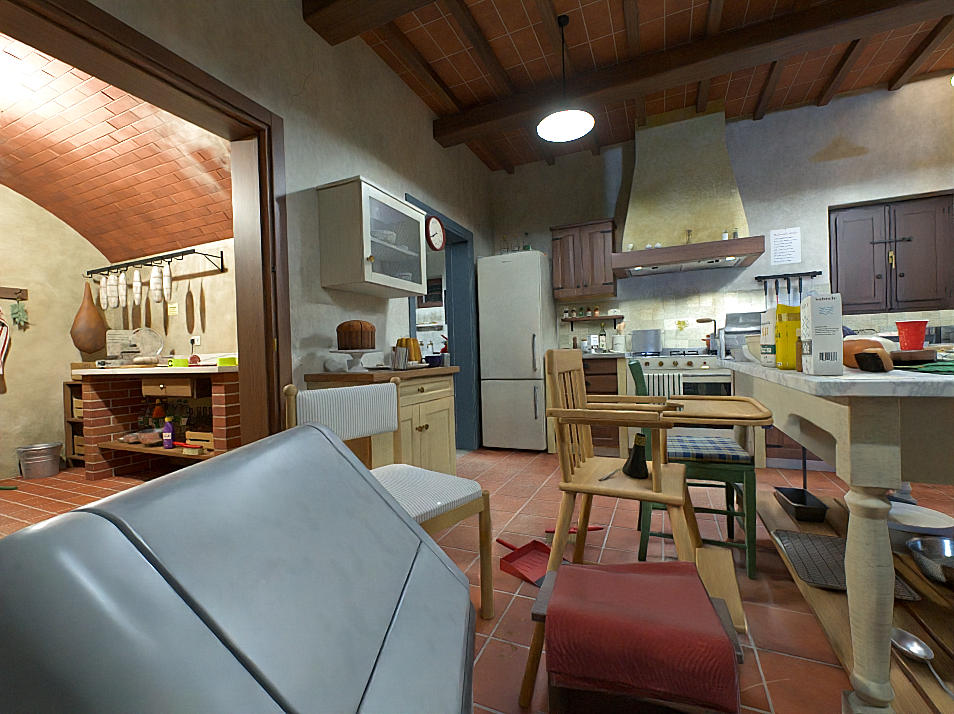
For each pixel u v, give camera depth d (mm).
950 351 1337
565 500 1109
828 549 1475
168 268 3321
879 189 3280
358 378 1999
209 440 3170
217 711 193
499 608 1513
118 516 224
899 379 722
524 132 3819
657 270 3759
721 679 672
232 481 309
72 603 185
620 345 3858
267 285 1992
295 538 317
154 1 1553
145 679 185
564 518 1104
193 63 1678
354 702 252
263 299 1991
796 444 3046
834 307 834
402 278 2609
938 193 3194
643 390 1796
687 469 1742
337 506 394
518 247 4325
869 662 775
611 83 2857
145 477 3409
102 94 2476
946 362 958
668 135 3554
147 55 1512
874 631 768
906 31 2717
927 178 3165
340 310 2406
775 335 1144
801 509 1712
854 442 768
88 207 3601
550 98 3032
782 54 2573
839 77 3056
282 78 2074
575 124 2617
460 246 4041
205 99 1738
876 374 848
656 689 703
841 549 1472
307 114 2216
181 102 1753
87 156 3043
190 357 3357
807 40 2461
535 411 3709
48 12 1288
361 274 2156
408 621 351
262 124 1962
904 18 2316
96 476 3361
